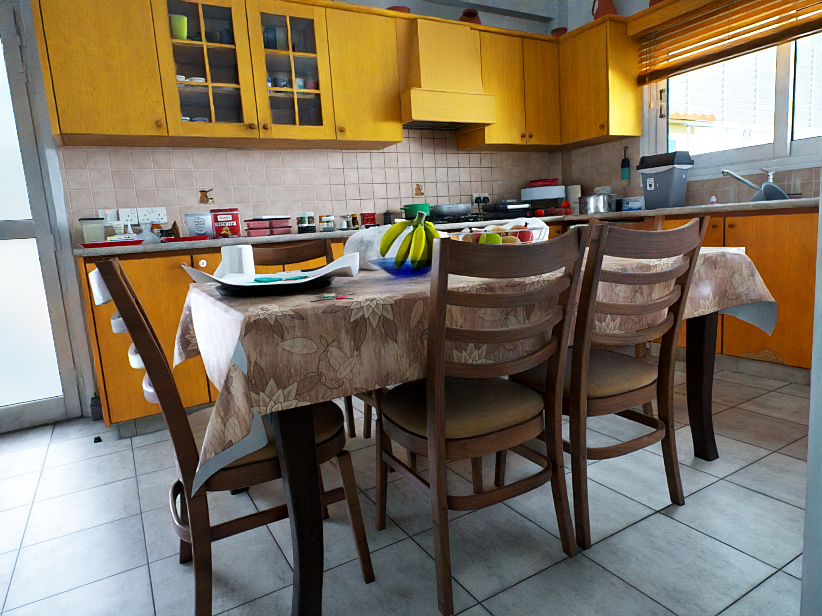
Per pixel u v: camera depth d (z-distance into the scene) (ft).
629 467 6.348
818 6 9.146
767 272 8.786
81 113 8.223
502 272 3.693
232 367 3.261
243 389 3.296
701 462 6.350
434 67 10.950
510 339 3.981
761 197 9.350
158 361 3.608
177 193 10.028
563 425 7.757
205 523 3.880
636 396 5.065
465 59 11.366
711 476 6.006
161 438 8.333
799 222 8.286
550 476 4.588
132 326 3.505
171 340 8.434
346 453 4.458
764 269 8.820
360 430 8.100
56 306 9.223
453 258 3.598
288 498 3.954
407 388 5.079
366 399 6.899
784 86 10.129
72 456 7.854
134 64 8.516
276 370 3.523
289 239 9.177
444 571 4.137
